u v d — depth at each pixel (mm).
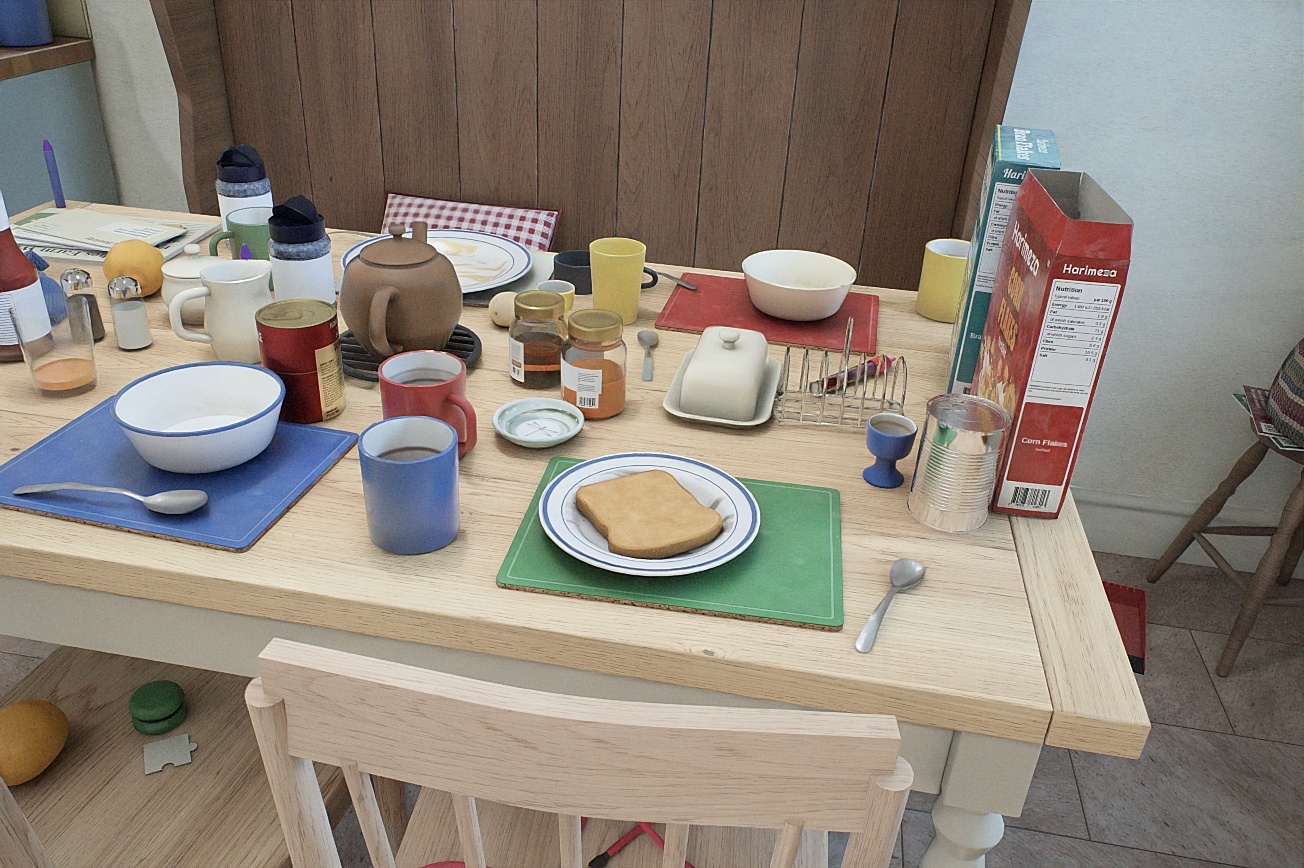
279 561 875
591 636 811
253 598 855
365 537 912
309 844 688
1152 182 1939
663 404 1136
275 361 1053
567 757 583
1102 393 2148
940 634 833
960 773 849
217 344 1184
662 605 842
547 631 815
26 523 906
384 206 2151
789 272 1460
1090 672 801
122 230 1542
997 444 924
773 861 632
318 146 2135
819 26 1857
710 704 891
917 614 854
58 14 2163
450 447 869
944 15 1813
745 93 1934
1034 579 906
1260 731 1827
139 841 980
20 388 1126
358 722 606
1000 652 817
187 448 931
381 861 690
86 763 1060
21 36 2040
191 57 1988
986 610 864
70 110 2142
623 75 1959
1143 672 1949
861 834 606
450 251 1551
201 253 1526
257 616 865
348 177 2156
